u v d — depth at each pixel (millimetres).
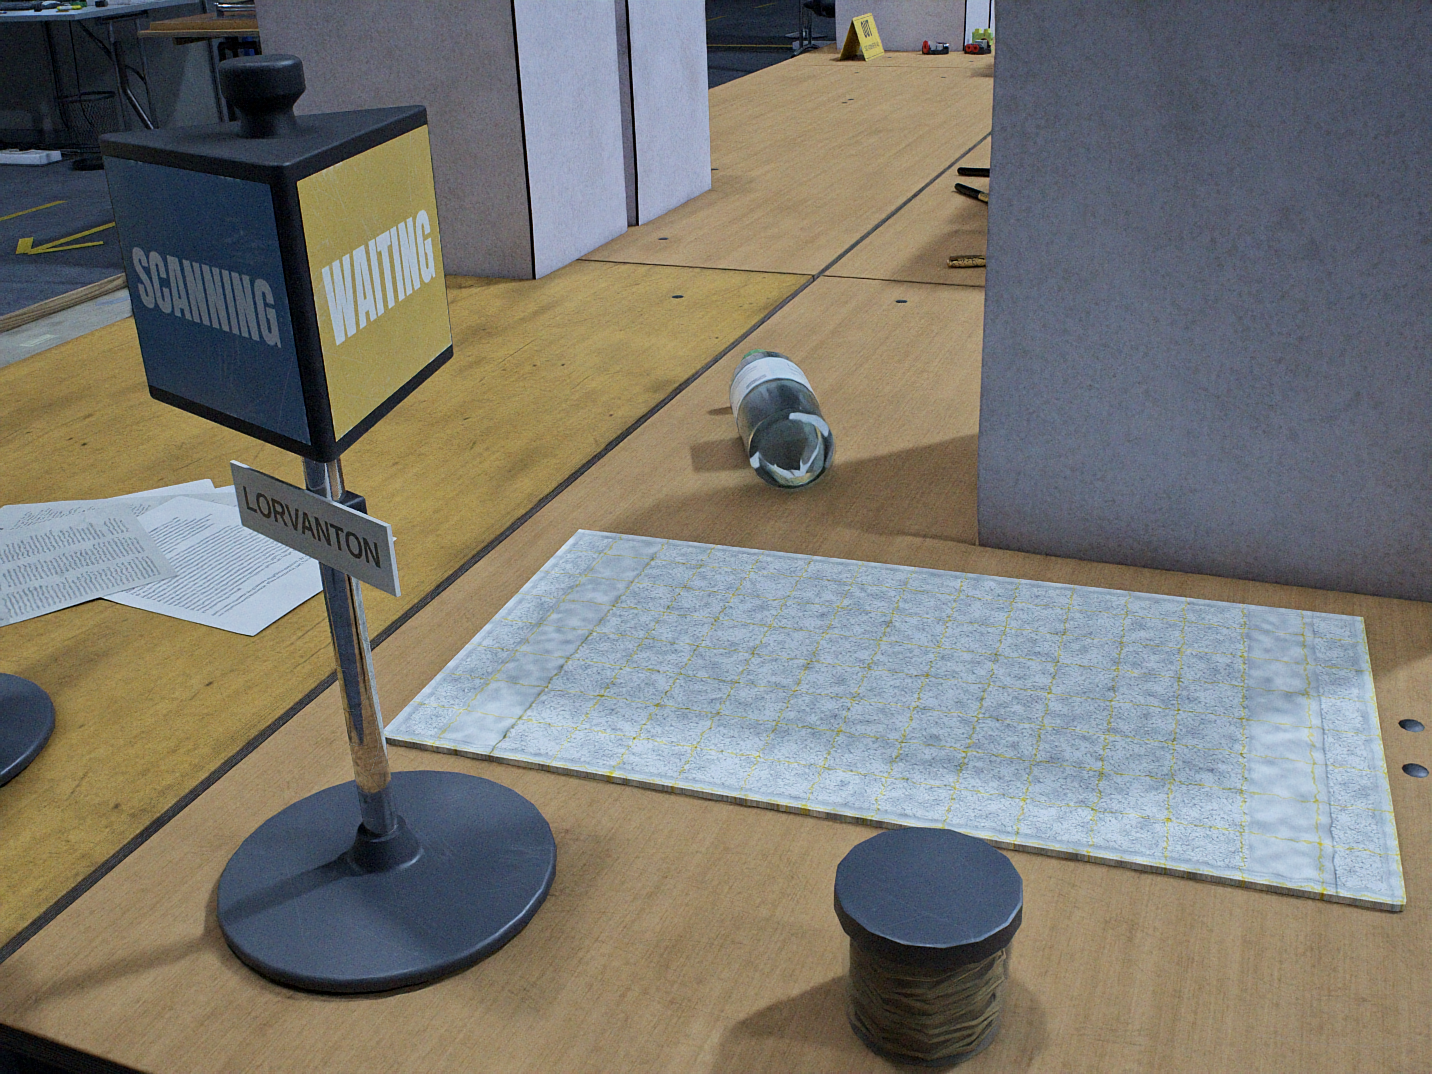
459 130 1587
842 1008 576
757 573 926
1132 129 815
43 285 4632
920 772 718
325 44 1603
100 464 1155
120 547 998
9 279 4728
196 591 937
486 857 653
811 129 2517
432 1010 582
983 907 531
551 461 1126
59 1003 590
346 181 497
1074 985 582
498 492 1073
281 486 579
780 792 706
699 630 860
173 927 633
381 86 1599
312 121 535
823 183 2080
